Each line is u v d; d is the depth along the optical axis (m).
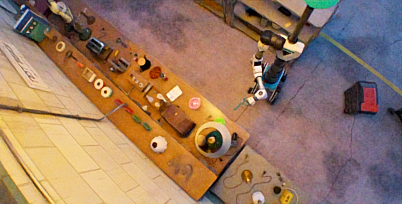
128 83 2.518
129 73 2.535
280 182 2.205
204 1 3.422
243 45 3.318
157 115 2.406
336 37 3.124
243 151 2.310
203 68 3.354
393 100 2.859
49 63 2.104
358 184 2.771
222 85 3.271
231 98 3.221
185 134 2.239
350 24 3.120
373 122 2.863
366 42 3.043
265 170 2.228
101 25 2.707
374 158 2.788
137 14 3.685
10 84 1.199
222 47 3.362
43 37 2.311
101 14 3.807
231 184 2.275
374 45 3.017
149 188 1.436
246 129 3.122
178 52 3.456
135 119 1.933
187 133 2.287
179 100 2.395
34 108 1.203
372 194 2.717
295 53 1.757
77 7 2.824
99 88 2.040
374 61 2.984
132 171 1.476
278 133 3.047
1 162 0.710
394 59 2.939
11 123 0.932
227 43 3.360
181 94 2.402
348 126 2.912
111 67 2.551
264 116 3.112
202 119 2.326
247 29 3.243
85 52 2.680
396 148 2.756
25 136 0.940
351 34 3.095
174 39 3.502
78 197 0.880
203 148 2.278
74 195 0.872
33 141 0.958
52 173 0.882
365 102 2.459
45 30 2.278
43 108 1.286
